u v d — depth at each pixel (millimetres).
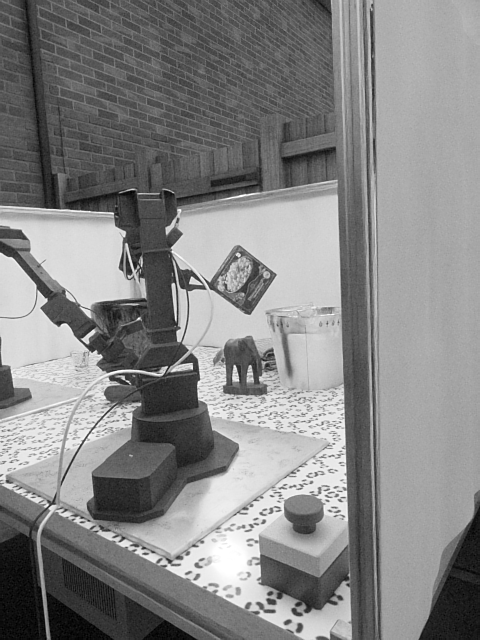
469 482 551
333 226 1480
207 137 4925
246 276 1187
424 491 394
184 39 4610
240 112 5400
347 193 327
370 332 334
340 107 321
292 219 1567
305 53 6661
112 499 590
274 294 1645
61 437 919
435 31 416
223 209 1733
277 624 414
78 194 3335
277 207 1592
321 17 7054
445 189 460
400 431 348
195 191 2655
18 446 883
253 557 510
